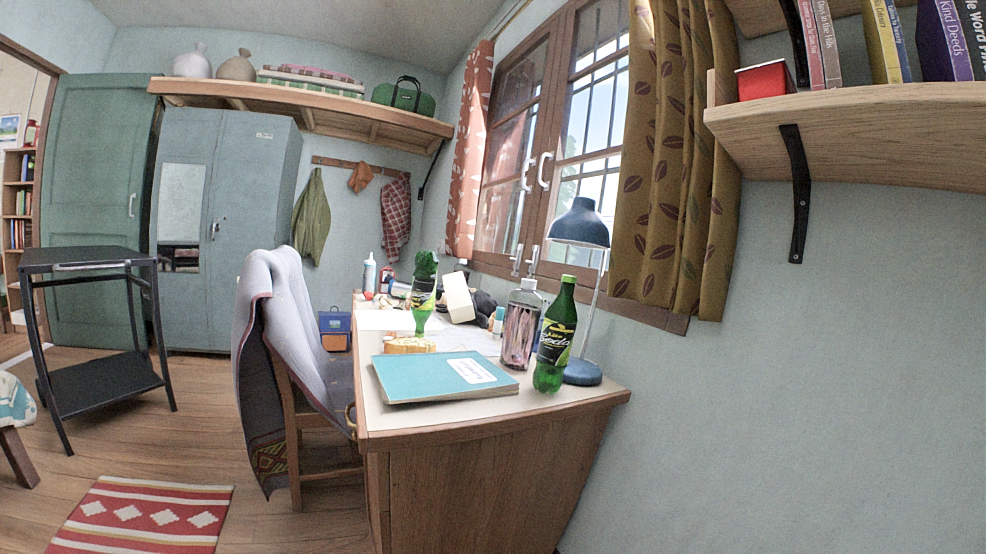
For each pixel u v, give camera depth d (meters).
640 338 0.581
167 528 0.473
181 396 1.084
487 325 0.919
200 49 1.019
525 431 0.478
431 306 0.697
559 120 0.833
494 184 1.238
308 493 0.861
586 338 0.653
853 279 0.236
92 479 0.431
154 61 1.033
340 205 2.143
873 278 0.210
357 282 2.365
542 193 0.910
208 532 0.540
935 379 0.126
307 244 2.008
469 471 0.441
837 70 0.133
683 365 0.487
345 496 0.903
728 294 0.417
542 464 0.530
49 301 0.786
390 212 2.181
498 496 0.495
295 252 0.900
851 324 0.237
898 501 0.132
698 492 0.414
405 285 1.124
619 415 0.611
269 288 0.563
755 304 0.373
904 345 0.168
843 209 0.242
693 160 0.373
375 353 0.571
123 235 1.086
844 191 0.237
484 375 0.515
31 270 0.322
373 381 0.455
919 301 0.153
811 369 0.285
